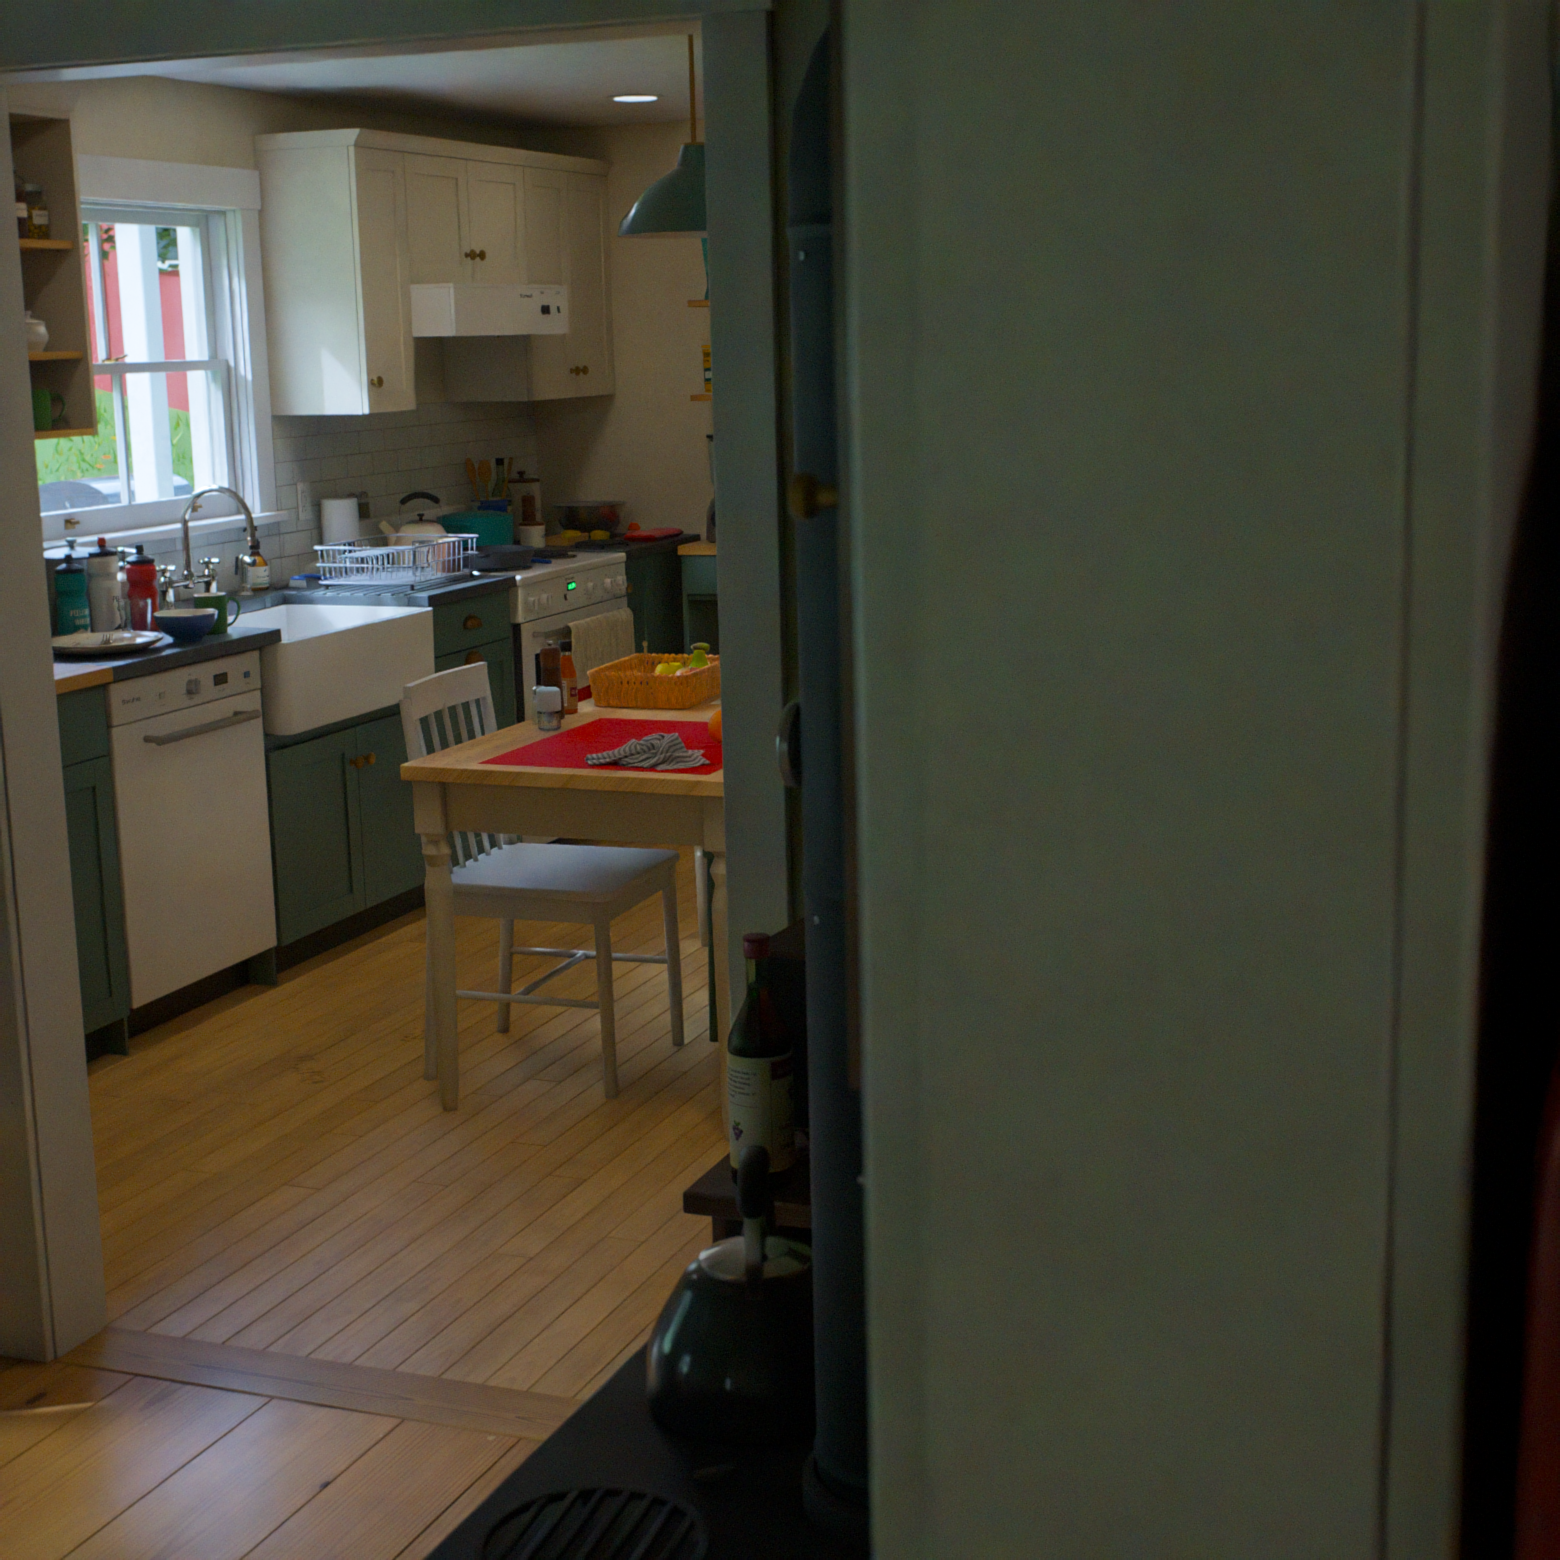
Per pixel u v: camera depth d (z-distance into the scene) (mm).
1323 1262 594
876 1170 640
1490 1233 675
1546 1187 572
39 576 3679
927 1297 637
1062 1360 625
